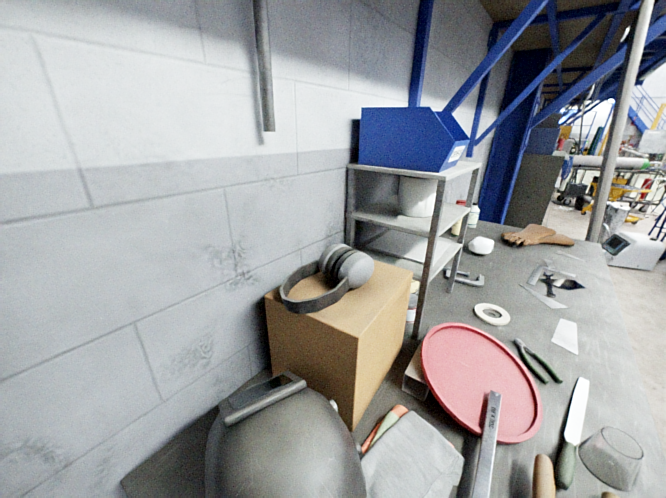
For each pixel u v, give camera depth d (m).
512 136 2.400
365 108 0.737
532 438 0.601
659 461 0.565
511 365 0.737
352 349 0.510
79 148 0.356
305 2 0.563
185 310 0.535
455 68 1.296
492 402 0.620
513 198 2.716
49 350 0.387
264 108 0.519
